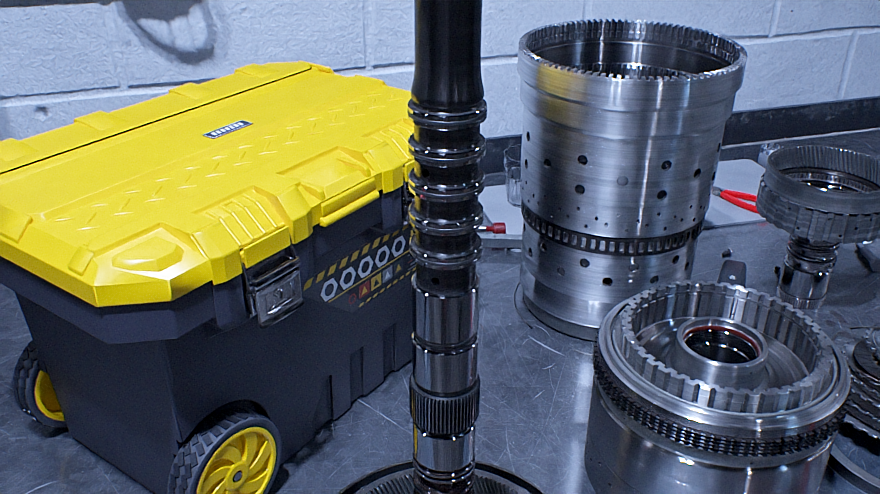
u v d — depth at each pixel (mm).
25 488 863
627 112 917
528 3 1453
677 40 1108
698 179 989
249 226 715
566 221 1018
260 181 754
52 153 806
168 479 760
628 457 789
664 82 893
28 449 915
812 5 1622
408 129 888
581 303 1066
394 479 735
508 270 1263
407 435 936
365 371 975
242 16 1326
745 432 711
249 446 798
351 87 991
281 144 846
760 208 1123
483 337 1106
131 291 636
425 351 540
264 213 728
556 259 1061
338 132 865
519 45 1013
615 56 1146
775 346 857
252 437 797
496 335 1110
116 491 860
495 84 1508
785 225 1086
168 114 905
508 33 1469
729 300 881
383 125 884
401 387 1012
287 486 867
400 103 959
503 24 1458
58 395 890
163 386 719
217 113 928
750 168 1601
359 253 882
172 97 953
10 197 733
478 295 532
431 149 472
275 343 817
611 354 795
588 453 873
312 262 776
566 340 1100
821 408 727
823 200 1040
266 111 915
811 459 748
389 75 1442
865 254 1288
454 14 434
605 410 808
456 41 441
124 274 635
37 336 847
